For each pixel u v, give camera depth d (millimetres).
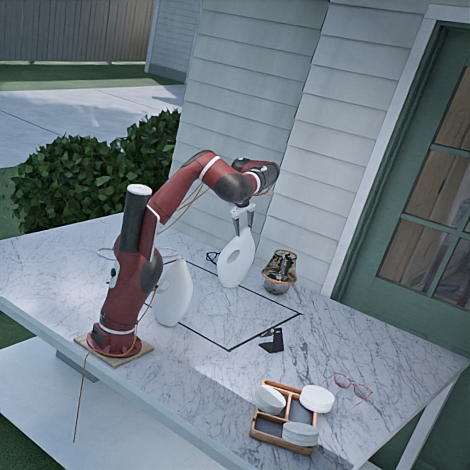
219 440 1933
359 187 2769
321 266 2995
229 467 1932
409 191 2717
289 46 3142
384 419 2153
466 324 2702
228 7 3318
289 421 2015
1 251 2941
